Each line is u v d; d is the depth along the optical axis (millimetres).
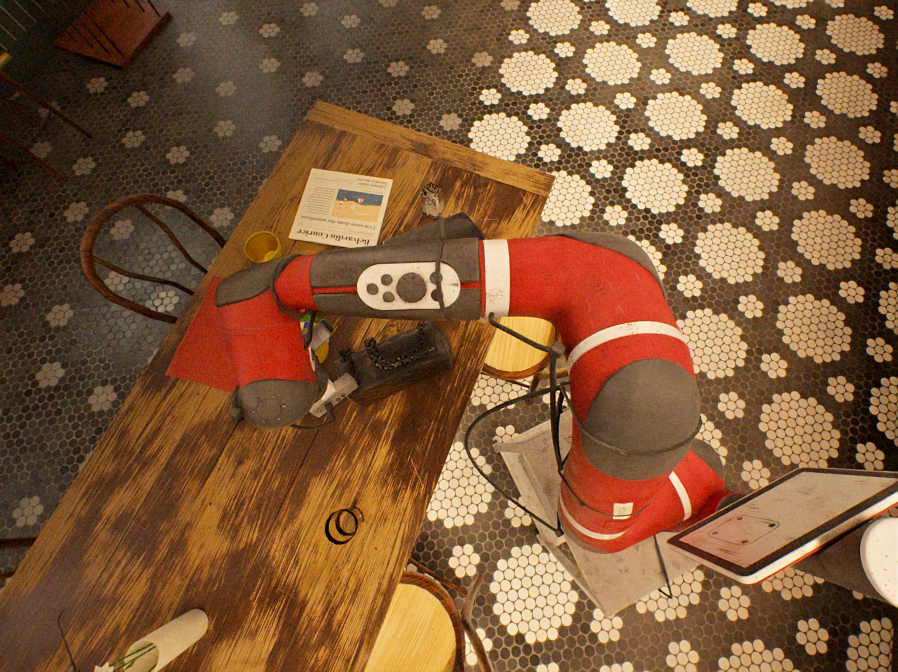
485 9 2491
